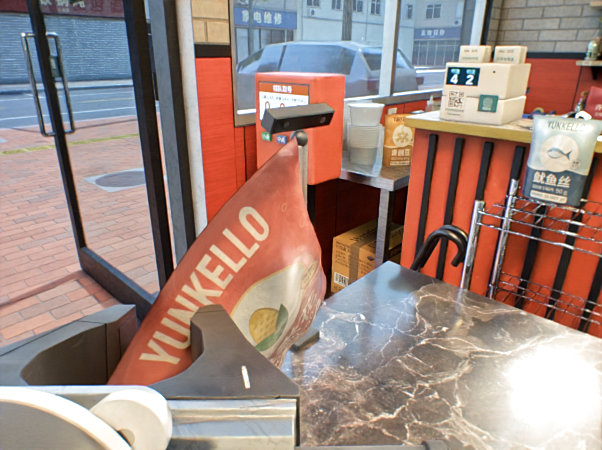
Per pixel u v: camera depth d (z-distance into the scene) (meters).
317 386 0.653
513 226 1.206
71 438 0.071
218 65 1.443
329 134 1.335
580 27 2.770
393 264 1.035
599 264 1.069
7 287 2.388
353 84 5.883
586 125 0.934
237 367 0.119
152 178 1.592
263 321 0.218
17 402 0.074
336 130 1.356
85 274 2.537
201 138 1.470
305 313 0.292
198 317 0.164
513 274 1.243
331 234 2.212
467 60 1.192
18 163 5.089
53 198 3.868
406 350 0.733
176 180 1.577
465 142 1.239
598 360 0.709
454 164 1.268
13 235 3.070
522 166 1.147
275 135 1.404
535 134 0.999
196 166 1.537
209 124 1.479
